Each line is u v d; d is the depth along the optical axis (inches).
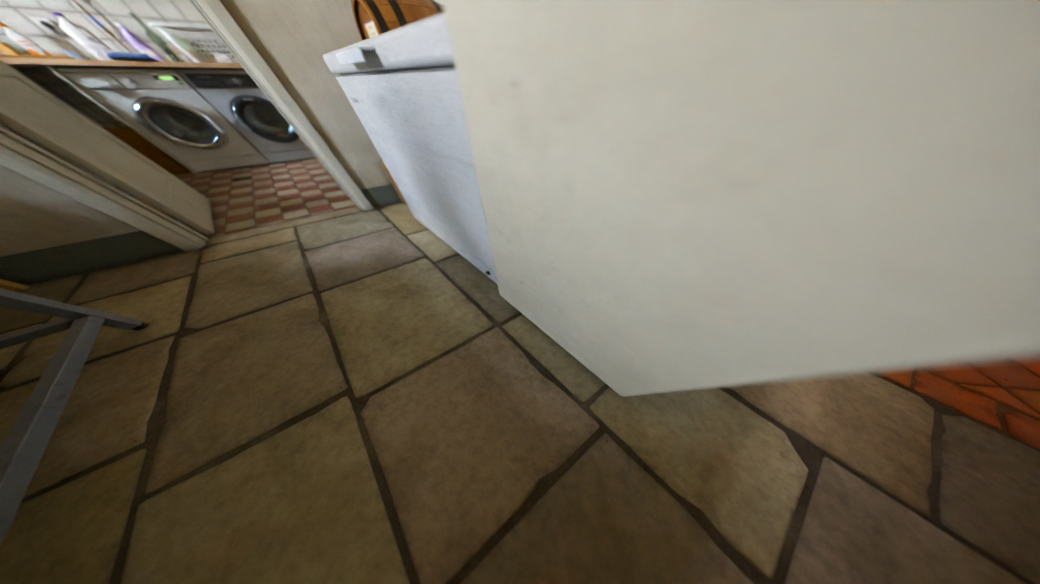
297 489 19.09
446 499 18.61
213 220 55.95
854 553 16.48
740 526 17.50
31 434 18.28
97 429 22.35
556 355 28.42
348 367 27.21
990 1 3.08
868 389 25.25
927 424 22.67
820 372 7.64
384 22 31.88
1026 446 21.31
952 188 4.06
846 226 5.24
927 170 4.13
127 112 68.39
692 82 5.61
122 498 18.66
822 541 16.91
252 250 46.25
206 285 38.20
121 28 66.07
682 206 7.56
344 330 31.27
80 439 21.72
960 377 26.24
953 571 15.89
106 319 28.51
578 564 16.11
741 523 17.62
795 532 17.31
